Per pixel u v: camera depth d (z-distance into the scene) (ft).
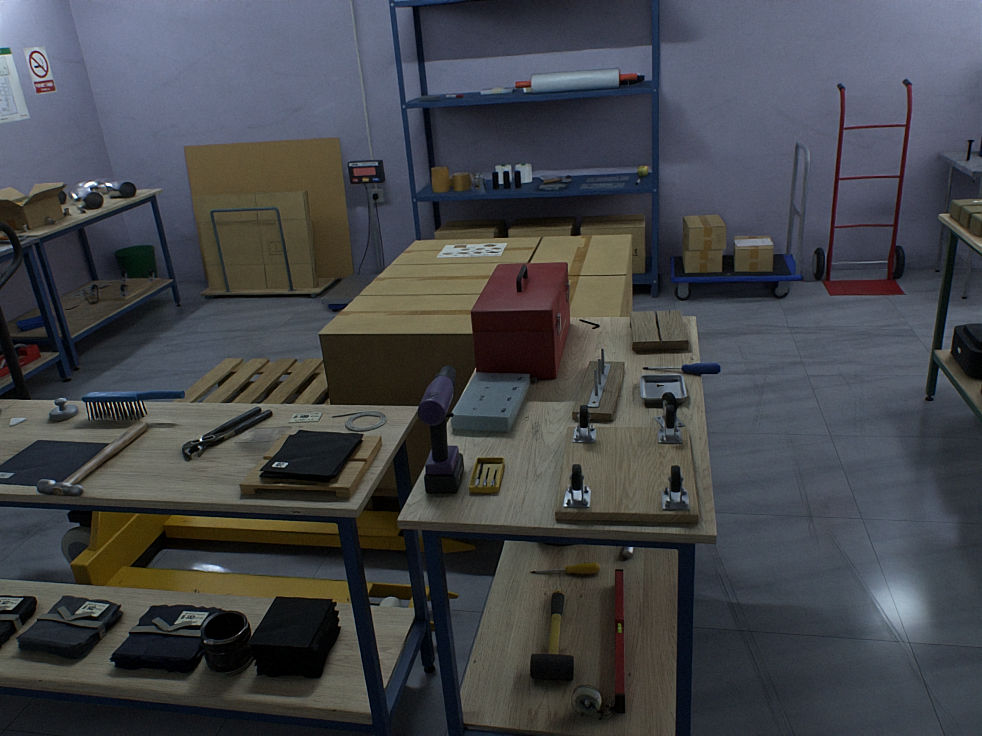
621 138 17.001
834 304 15.374
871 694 6.865
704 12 15.766
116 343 16.594
